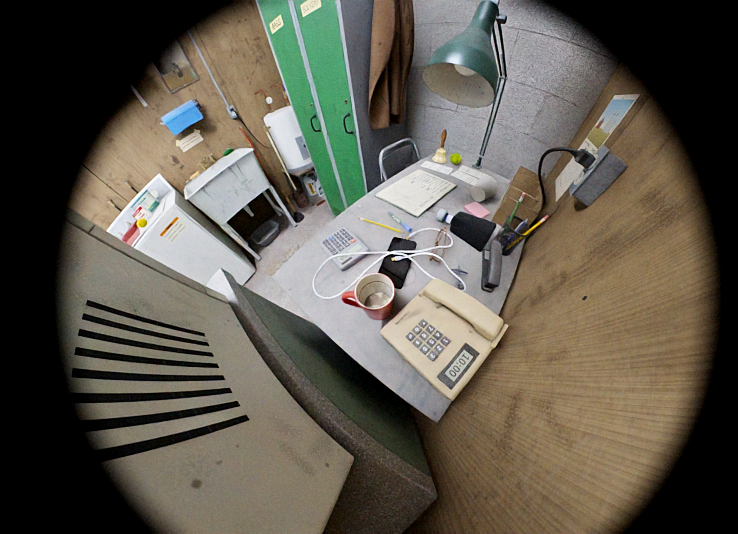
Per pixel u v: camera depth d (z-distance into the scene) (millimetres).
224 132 759
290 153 1147
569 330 146
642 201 76
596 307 119
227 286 258
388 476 143
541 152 492
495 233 473
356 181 922
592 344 105
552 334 173
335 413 192
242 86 600
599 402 70
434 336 308
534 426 115
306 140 817
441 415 289
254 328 224
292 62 362
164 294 101
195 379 80
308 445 118
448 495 130
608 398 65
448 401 300
